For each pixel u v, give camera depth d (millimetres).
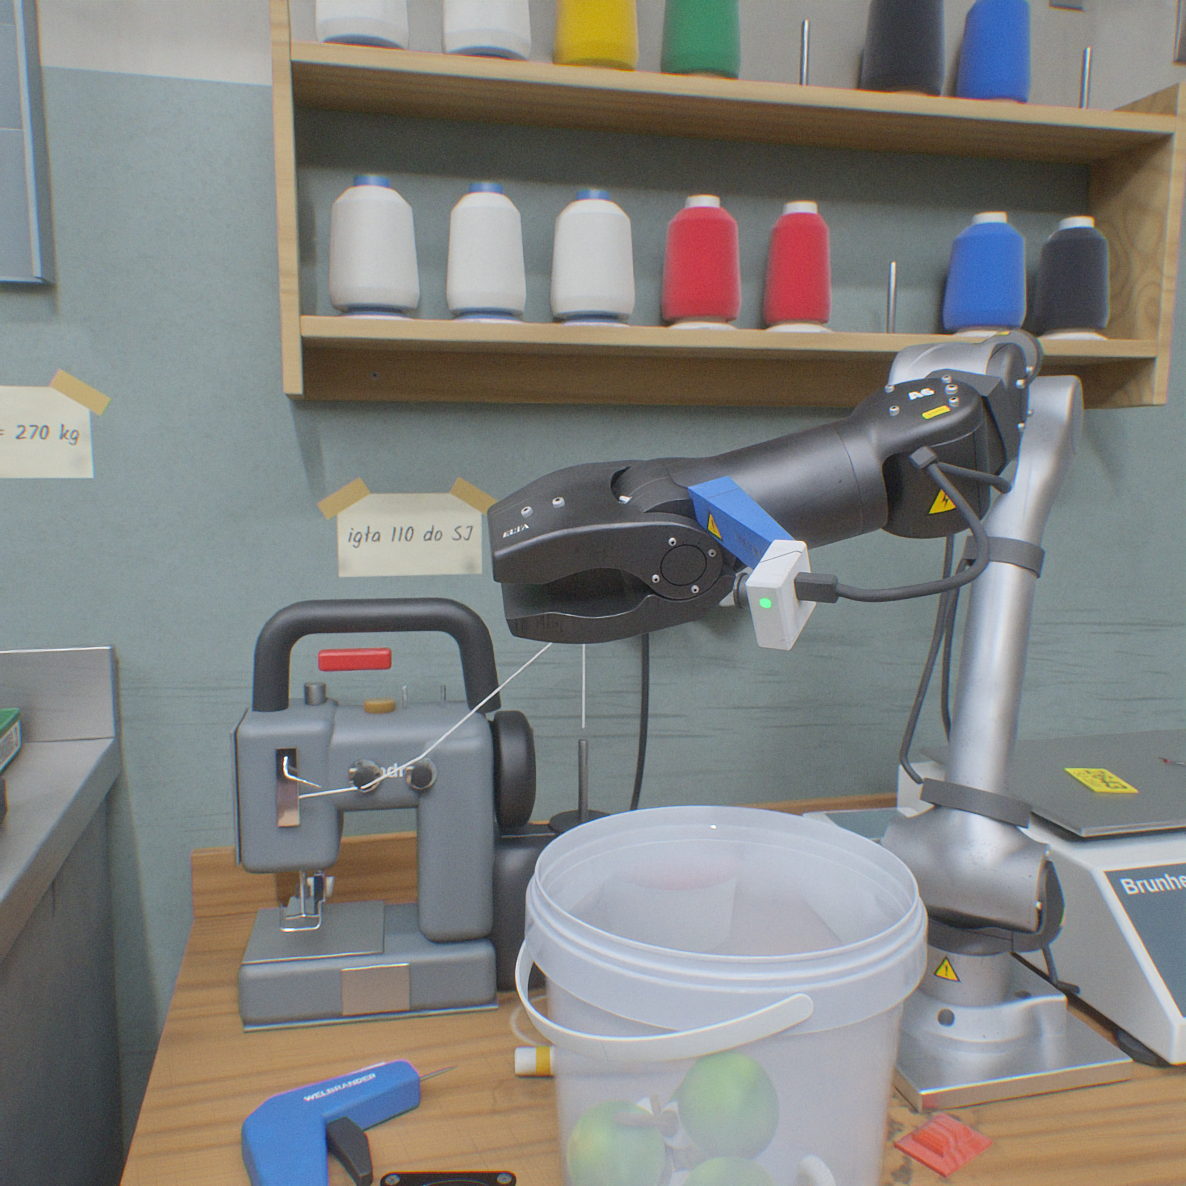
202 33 892
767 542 494
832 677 1106
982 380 592
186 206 905
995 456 611
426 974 795
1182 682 1210
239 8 896
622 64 890
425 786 766
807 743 1109
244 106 906
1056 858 824
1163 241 1005
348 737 774
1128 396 1052
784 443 582
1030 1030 740
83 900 845
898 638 1118
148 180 896
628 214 994
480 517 997
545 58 959
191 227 908
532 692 1032
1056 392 798
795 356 996
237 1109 690
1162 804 866
